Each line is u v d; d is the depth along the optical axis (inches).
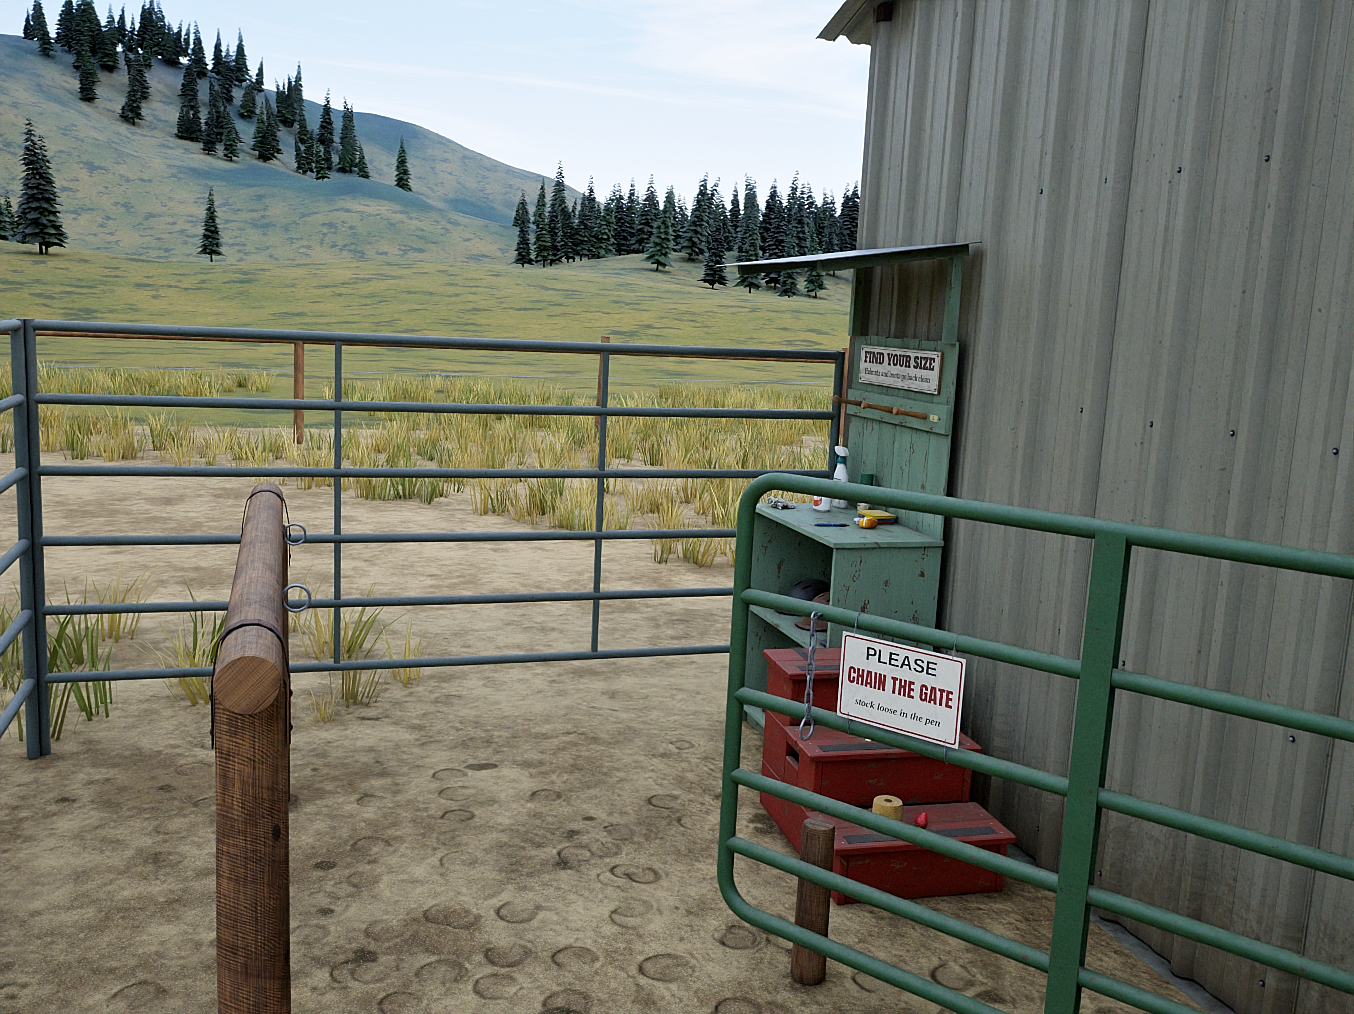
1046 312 146.18
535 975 118.50
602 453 185.13
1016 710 152.92
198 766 166.02
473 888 135.42
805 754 143.26
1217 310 119.68
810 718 108.21
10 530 314.78
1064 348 143.26
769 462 485.78
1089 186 138.76
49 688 169.72
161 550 299.93
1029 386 148.02
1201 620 121.67
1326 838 107.24
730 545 316.81
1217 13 118.94
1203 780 120.11
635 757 177.34
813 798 110.12
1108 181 133.61
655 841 149.67
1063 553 143.56
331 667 177.49
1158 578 127.89
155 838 143.80
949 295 161.19
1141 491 130.43
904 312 180.02
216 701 88.60
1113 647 91.21
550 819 154.55
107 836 143.70
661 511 379.13
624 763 174.79
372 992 114.24
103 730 177.61
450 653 224.82
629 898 134.89
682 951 124.29
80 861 137.18
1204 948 121.57
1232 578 116.66
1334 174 106.20
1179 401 124.82
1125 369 132.70
